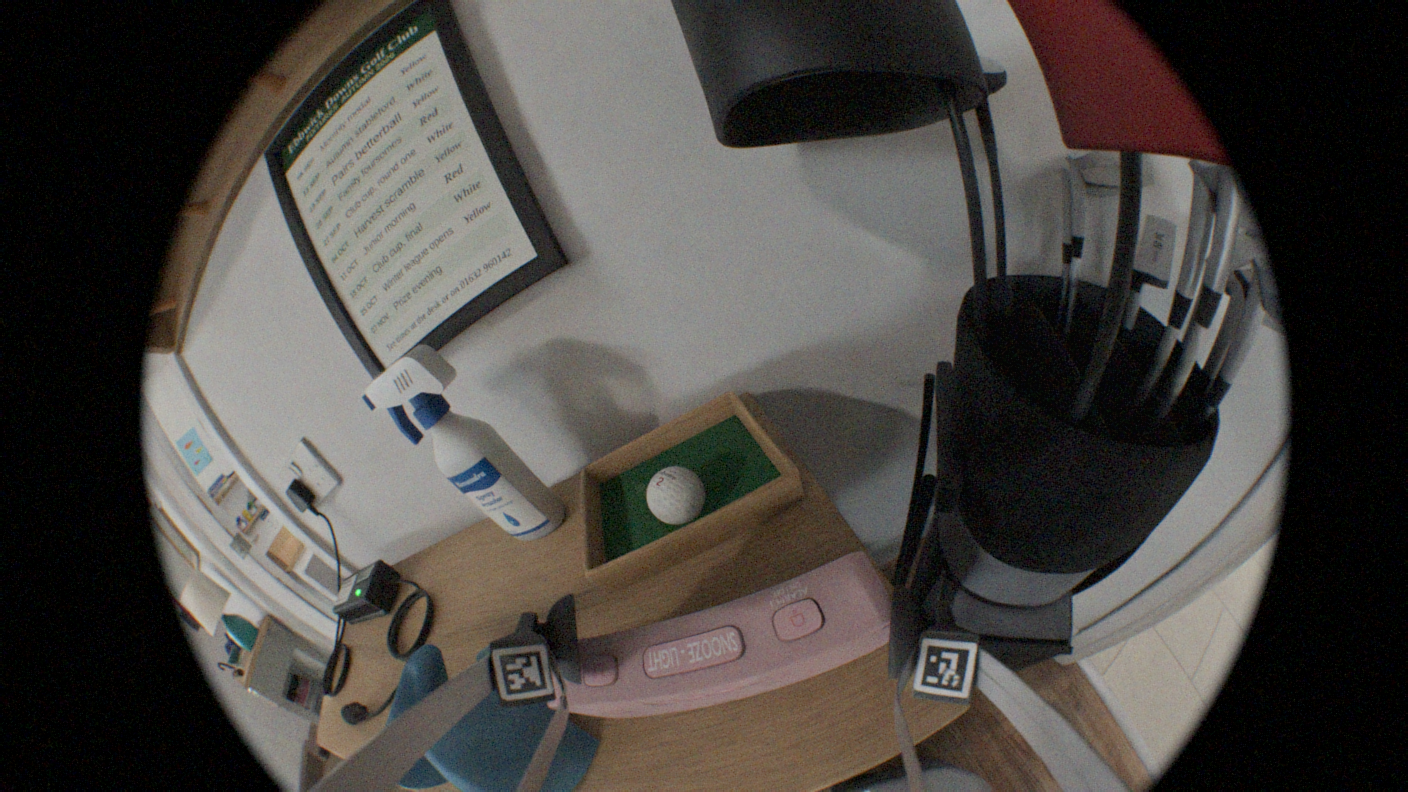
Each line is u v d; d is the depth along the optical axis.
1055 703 0.288
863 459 0.513
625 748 0.121
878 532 0.693
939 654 0.067
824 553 0.187
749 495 0.205
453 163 0.163
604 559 0.229
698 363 0.340
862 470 0.529
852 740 0.098
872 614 0.095
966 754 0.324
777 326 0.343
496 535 0.307
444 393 0.269
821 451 0.469
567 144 0.196
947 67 0.067
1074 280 0.162
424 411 0.192
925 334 0.411
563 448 0.346
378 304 0.193
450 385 0.268
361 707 0.120
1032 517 0.139
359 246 0.159
